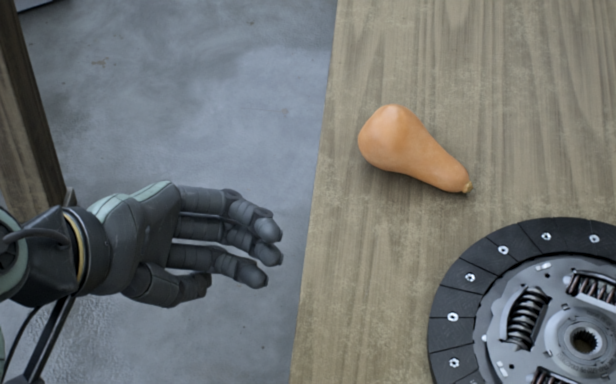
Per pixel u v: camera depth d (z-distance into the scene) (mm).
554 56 1163
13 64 1694
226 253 902
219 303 1984
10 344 1922
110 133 2229
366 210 1031
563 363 909
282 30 2424
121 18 2438
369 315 960
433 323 938
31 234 681
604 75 1147
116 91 2301
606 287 955
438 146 1029
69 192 2071
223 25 2430
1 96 1725
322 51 2386
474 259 980
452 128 1097
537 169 1066
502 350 917
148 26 2424
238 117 2262
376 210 1031
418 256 1000
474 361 916
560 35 1183
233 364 1907
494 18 1197
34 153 1846
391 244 1007
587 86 1137
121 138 2221
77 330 1943
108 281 763
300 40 2406
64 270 715
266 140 2225
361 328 952
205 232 885
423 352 938
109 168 2172
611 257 984
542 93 1129
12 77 1695
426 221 1024
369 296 972
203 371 1898
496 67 1151
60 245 718
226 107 2279
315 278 983
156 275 820
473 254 983
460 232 1017
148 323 1955
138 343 1929
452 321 940
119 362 1905
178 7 2464
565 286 957
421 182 1053
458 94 1125
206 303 1983
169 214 837
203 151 2204
